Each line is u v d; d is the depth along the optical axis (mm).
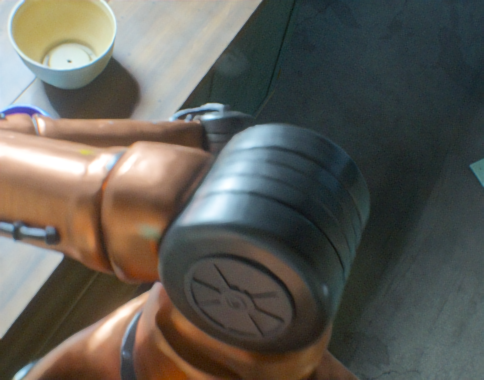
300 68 2331
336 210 385
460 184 2231
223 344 428
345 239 386
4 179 445
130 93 1110
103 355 510
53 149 464
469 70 2450
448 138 2304
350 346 1932
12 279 948
